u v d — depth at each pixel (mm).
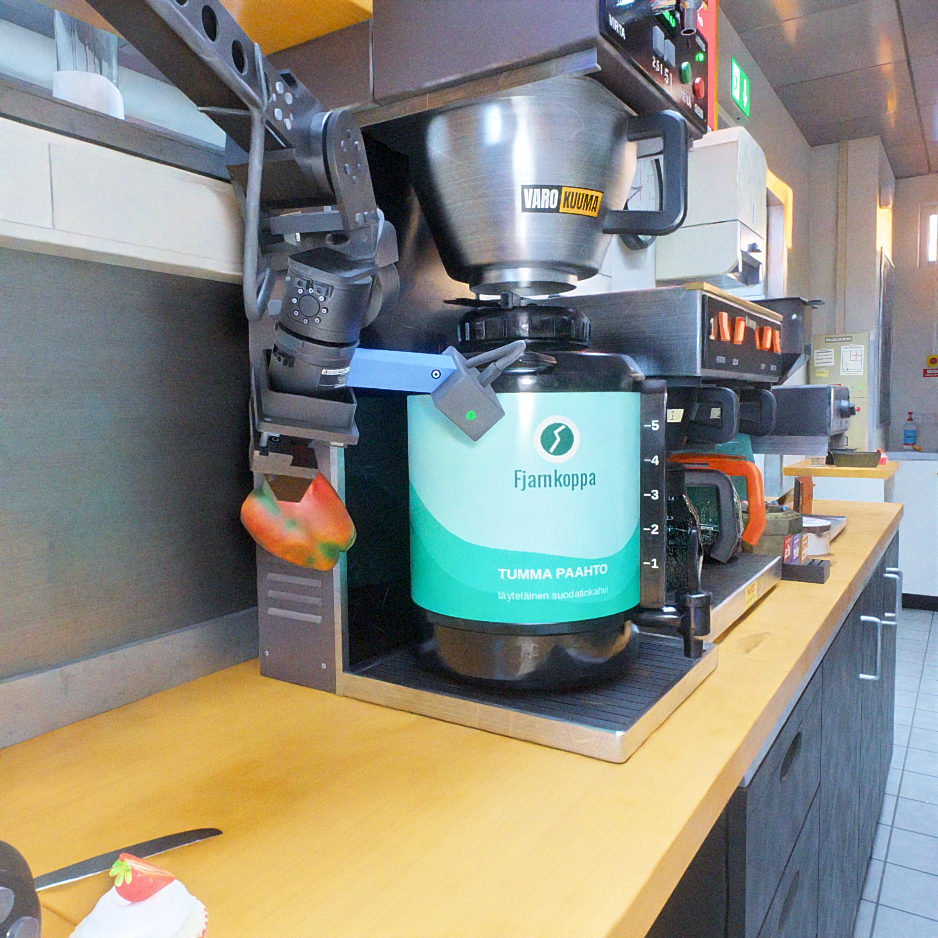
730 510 1070
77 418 790
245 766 681
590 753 687
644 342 971
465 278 861
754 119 3097
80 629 798
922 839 2135
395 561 918
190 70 393
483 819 589
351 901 493
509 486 748
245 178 491
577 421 749
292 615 871
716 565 1229
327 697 841
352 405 550
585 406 751
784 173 3595
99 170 742
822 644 1110
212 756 702
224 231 866
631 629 817
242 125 445
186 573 905
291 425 534
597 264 822
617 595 787
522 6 674
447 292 993
